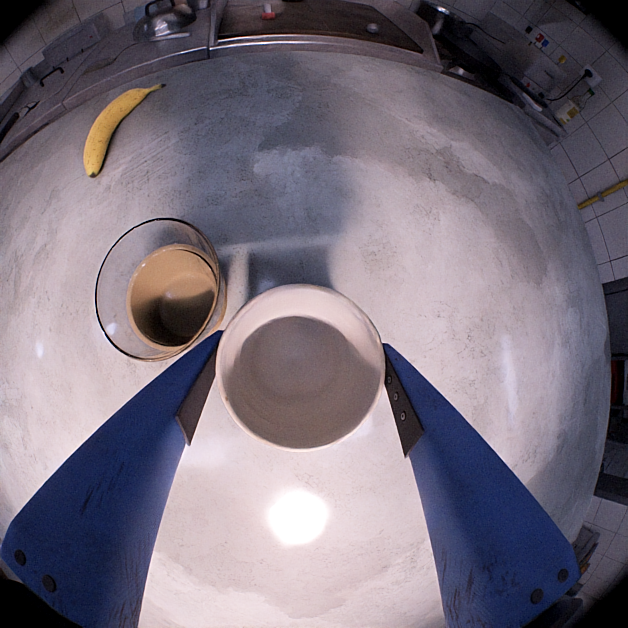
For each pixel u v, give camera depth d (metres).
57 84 0.238
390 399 0.104
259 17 0.354
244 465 0.188
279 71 0.258
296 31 0.357
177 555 0.159
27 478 0.131
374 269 0.228
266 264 0.215
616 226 0.452
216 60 0.251
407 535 0.194
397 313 0.225
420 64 0.396
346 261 0.225
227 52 0.329
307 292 0.121
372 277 0.226
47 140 0.196
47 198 0.189
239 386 0.125
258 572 0.168
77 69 0.256
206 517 0.174
